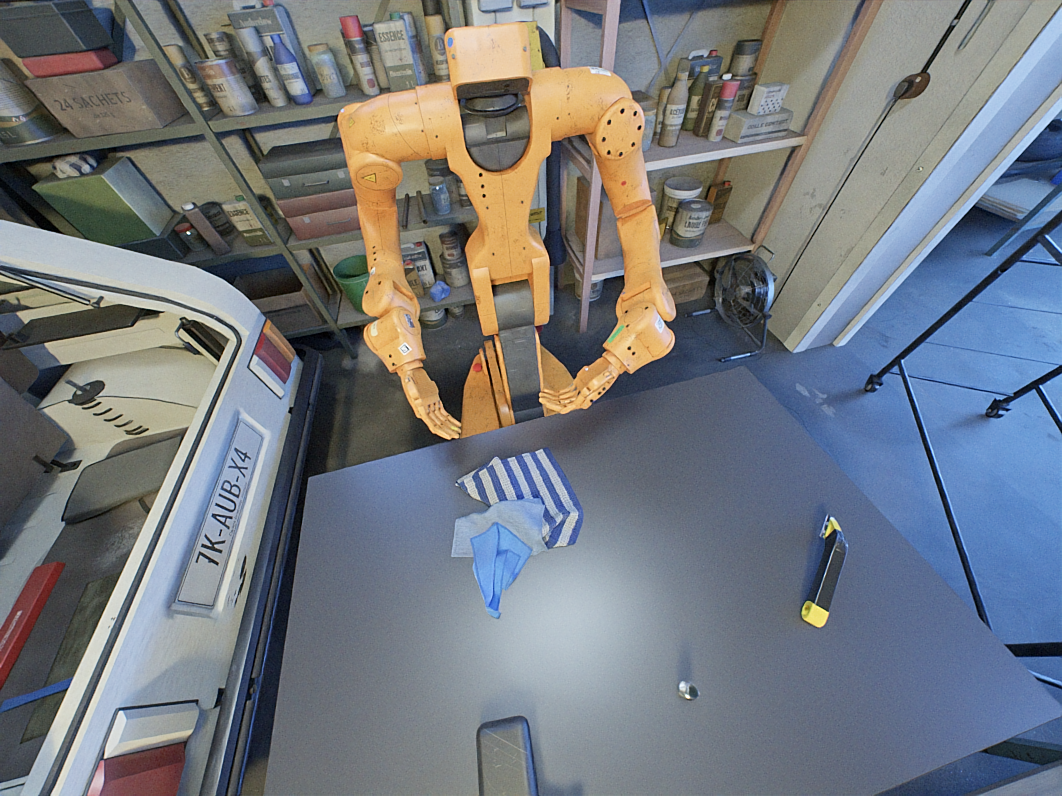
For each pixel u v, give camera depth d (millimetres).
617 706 552
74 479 1245
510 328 985
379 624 644
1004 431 1564
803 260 1763
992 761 963
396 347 691
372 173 625
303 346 1526
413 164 1727
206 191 1628
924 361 1839
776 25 1588
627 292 714
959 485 1431
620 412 901
